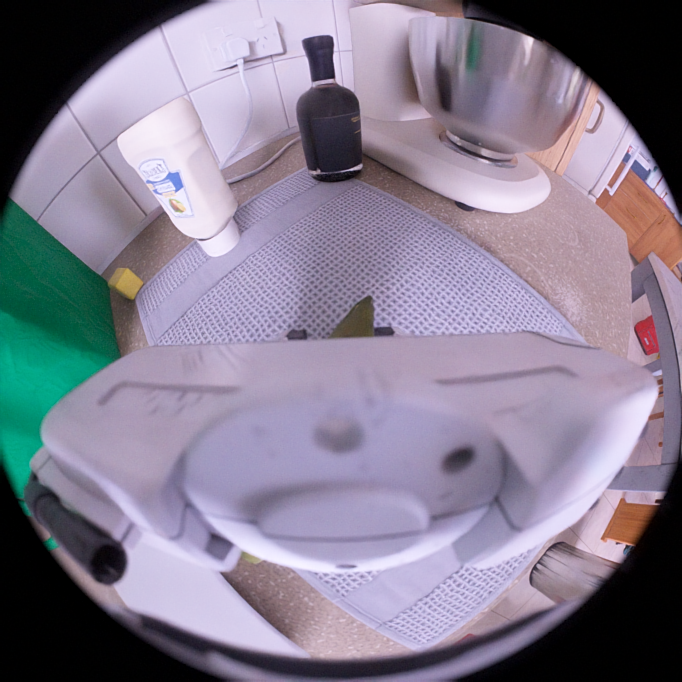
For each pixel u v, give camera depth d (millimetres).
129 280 186
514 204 174
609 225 193
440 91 126
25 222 68
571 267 167
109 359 153
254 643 60
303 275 181
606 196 1048
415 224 193
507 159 179
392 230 192
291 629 78
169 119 76
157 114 69
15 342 60
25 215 67
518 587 507
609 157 371
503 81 79
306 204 219
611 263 164
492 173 178
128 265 234
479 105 114
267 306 173
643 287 177
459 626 65
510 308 153
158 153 93
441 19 54
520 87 75
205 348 81
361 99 241
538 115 91
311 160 208
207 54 125
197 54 119
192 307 183
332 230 198
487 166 184
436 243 182
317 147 188
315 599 91
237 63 151
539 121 97
